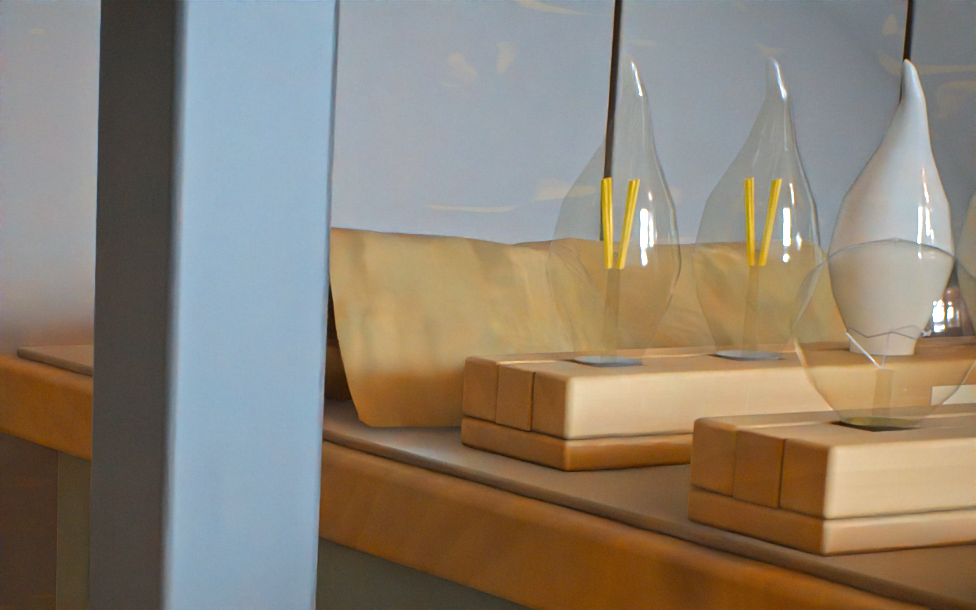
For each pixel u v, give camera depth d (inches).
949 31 48.84
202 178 24.46
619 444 29.07
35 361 37.73
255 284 24.97
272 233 24.93
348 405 33.37
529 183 45.35
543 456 29.10
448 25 43.92
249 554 25.60
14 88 40.65
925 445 24.84
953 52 48.99
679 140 46.59
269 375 25.26
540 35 44.79
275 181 24.82
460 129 44.48
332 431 31.27
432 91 44.06
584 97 45.48
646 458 29.28
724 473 25.61
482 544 28.10
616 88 45.79
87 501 37.27
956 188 49.76
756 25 46.80
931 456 24.89
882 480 24.68
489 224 45.17
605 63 45.52
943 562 24.56
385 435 31.06
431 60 43.92
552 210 45.70
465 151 44.62
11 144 40.83
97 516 26.25
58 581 38.28
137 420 25.35
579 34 45.14
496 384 29.74
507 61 44.60
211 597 25.52
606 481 28.38
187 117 24.25
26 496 42.30
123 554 25.86
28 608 42.77
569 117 45.43
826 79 47.78
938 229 30.97
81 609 37.74
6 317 41.44
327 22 24.70
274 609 25.87
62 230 41.55
